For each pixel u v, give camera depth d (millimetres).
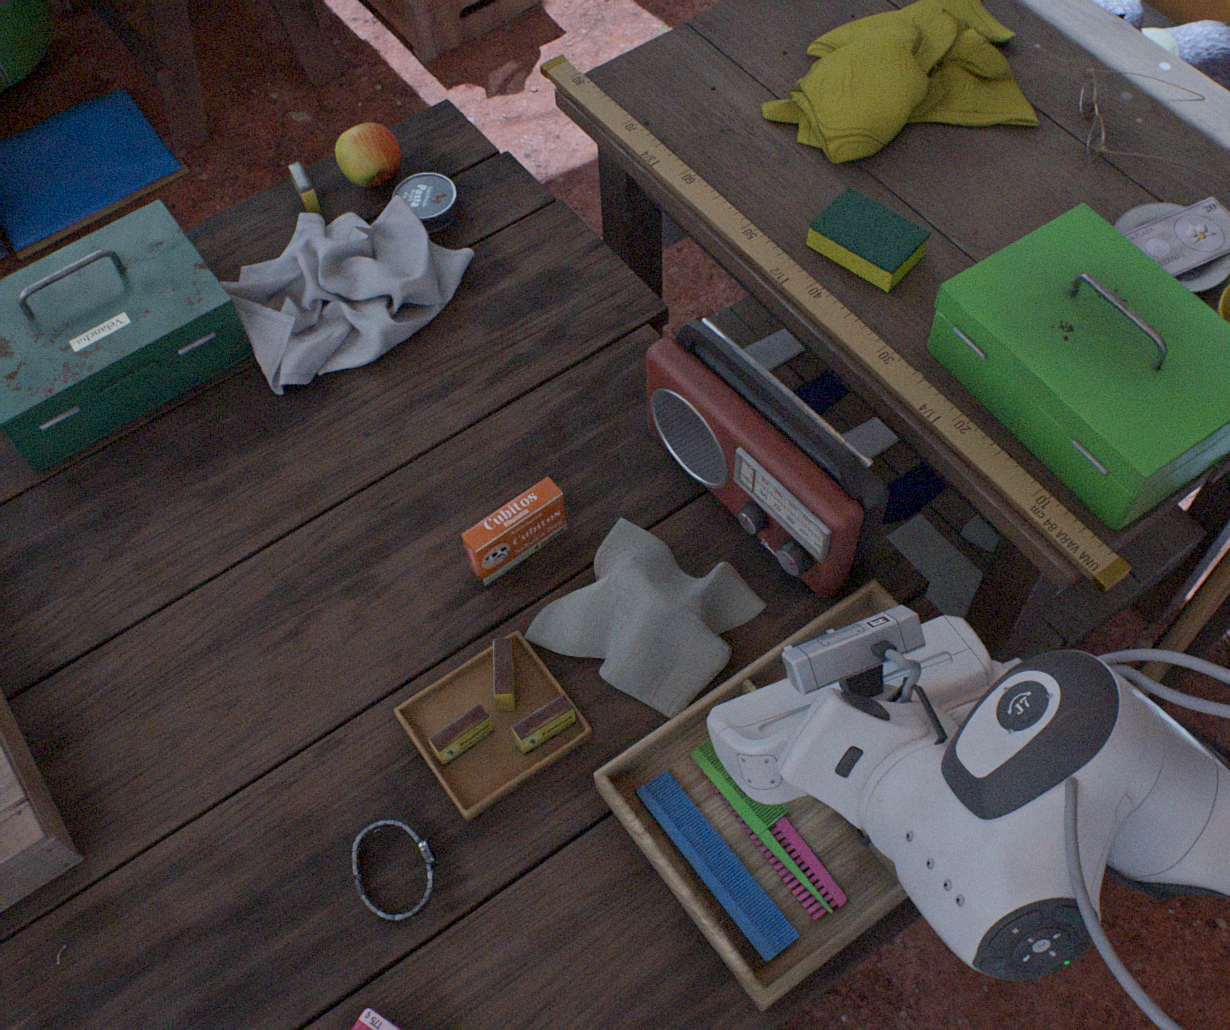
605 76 1416
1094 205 1274
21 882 994
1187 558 1702
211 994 969
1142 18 2136
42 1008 969
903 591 1120
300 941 987
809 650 817
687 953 967
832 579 1079
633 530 1167
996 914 653
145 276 1257
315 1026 953
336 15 2714
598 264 1346
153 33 2298
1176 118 1337
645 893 993
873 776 765
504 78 2575
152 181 2458
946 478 1138
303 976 973
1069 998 1581
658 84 1404
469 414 1250
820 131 1301
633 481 1198
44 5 2529
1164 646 1306
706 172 1326
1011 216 1272
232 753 1075
